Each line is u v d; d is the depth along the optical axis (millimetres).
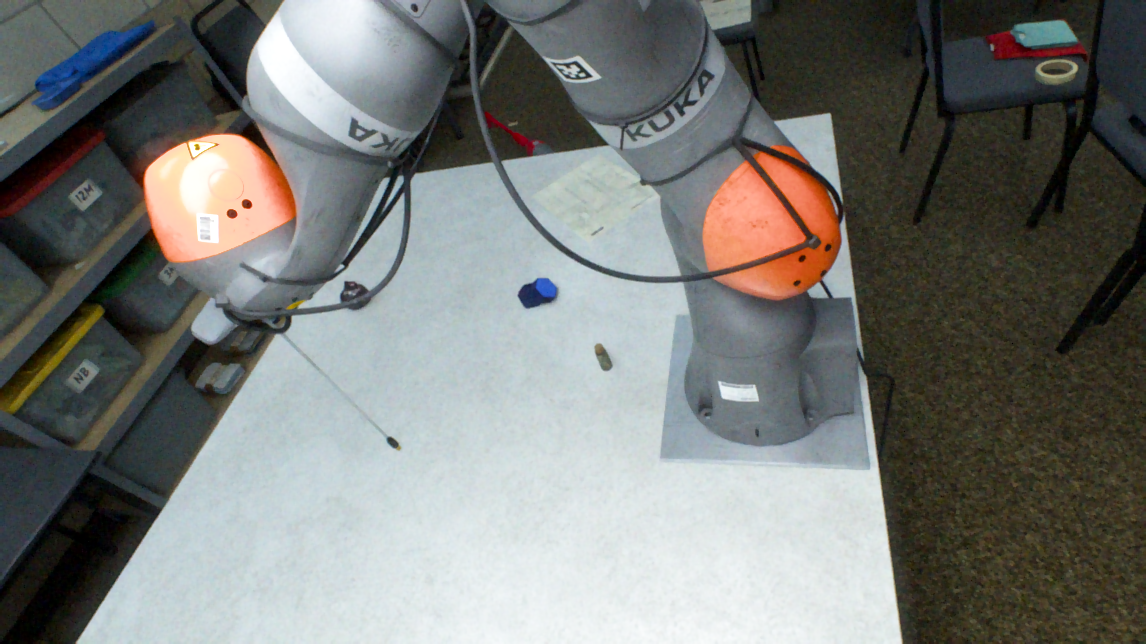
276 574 997
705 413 939
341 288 1495
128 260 2132
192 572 1050
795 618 738
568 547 882
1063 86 1733
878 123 2575
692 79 497
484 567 899
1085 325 1591
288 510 1079
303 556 1005
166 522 1146
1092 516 1407
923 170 2312
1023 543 1412
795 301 786
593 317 1176
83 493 2206
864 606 725
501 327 1233
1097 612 1289
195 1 2752
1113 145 1572
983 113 2426
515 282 1315
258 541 1053
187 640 964
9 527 1369
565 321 1191
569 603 828
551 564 872
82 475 1428
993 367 1715
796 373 821
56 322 1789
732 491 866
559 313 1211
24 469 1496
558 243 517
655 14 429
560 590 844
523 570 879
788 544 796
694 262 695
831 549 777
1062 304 1781
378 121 461
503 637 824
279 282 527
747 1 2652
